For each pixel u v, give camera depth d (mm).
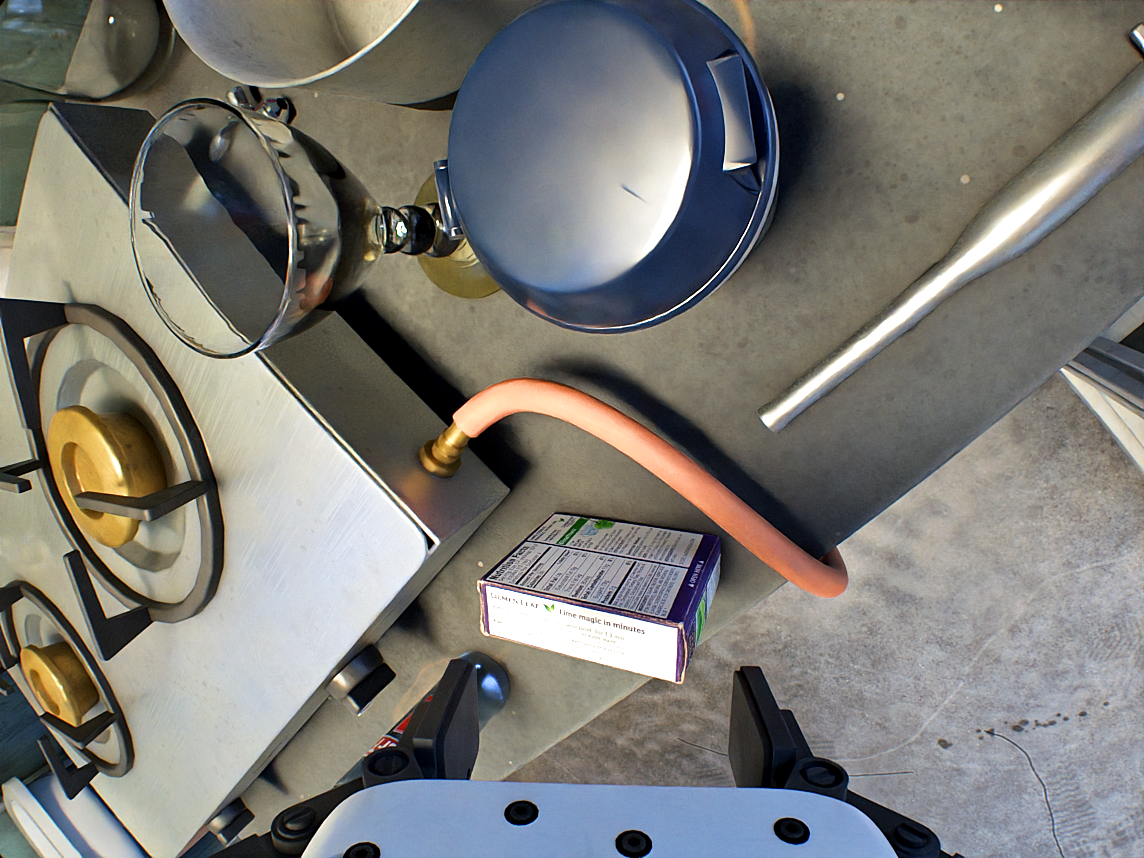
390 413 271
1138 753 937
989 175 201
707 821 98
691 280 132
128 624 319
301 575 272
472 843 93
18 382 265
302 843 114
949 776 1096
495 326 294
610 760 1415
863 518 252
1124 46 170
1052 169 177
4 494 395
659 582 242
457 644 366
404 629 380
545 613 239
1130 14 165
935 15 192
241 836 581
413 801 102
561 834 95
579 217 124
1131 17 165
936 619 1030
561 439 298
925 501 986
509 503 321
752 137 112
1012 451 912
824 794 122
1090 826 1005
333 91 215
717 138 112
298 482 255
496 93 124
